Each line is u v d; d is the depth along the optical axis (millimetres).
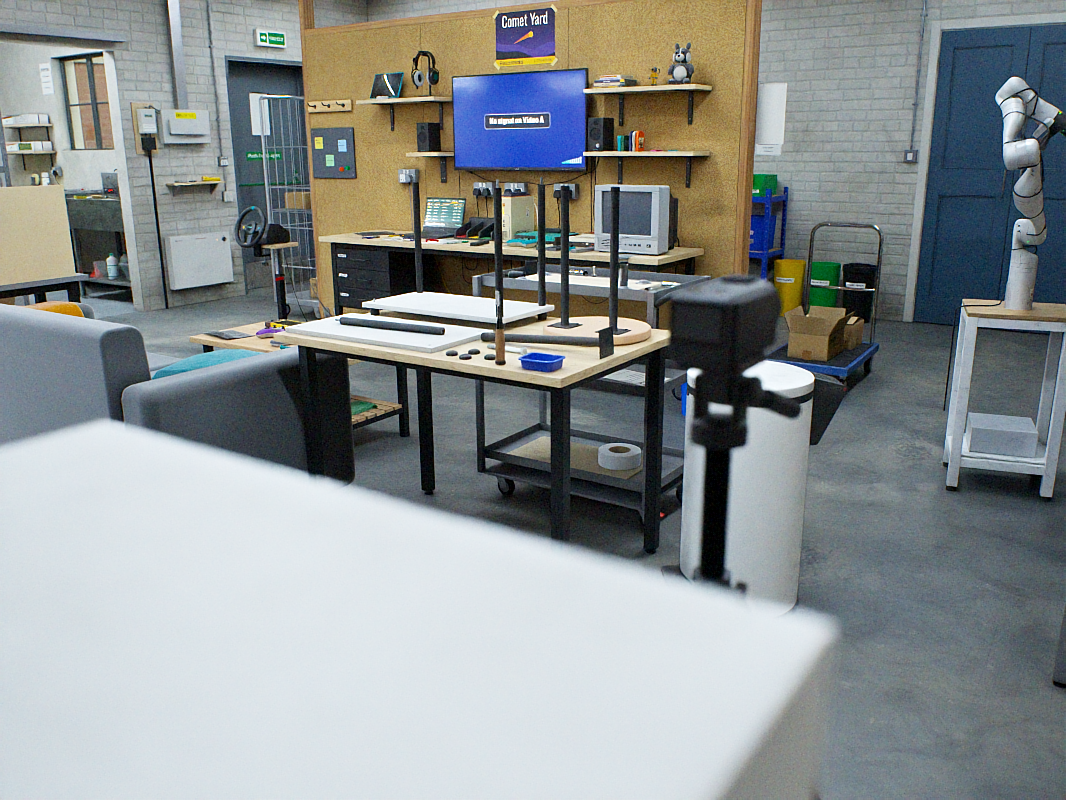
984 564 2907
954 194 6501
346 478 3334
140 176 7386
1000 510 3334
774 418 2391
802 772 278
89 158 8763
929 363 5574
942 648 2426
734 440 828
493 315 2888
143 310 7608
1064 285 6251
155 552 336
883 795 1878
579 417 4530
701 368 809
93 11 6857
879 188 6779
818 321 4854
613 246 2624
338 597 302
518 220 5282
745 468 2431
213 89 7822
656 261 4489
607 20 4979
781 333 6491
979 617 2582
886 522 3241
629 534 3165
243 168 8419
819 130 6927
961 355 3652
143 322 7130
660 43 4839
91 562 328
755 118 4733
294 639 276
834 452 3982
